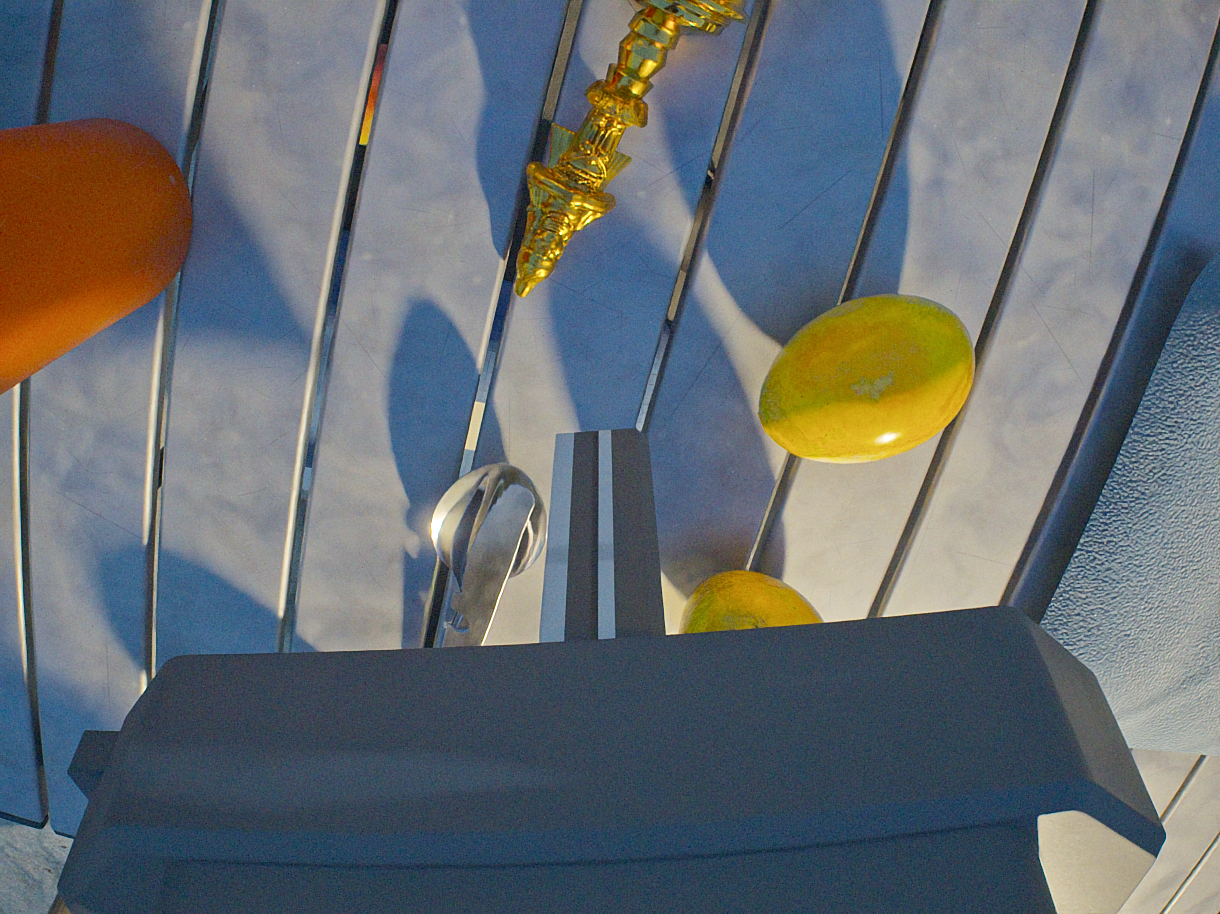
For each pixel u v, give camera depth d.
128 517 0.364
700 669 0.088
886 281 0.344
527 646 0.092
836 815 0.074
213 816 0.077
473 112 0.312
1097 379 0.372
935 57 0.311
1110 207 0.335
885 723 0.080
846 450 0.315
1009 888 0.068
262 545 0.372
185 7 0.289
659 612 0.112
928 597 0.401
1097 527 0.372
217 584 0.378
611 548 0.122
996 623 0.088
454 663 0.091
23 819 0.430
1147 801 0.082
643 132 0.318
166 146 0.308
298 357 0.343
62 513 0.361
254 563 0.375
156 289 0.307
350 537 0.373
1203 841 0.491
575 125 0.316
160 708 0.088
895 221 0.335
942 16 0.306
